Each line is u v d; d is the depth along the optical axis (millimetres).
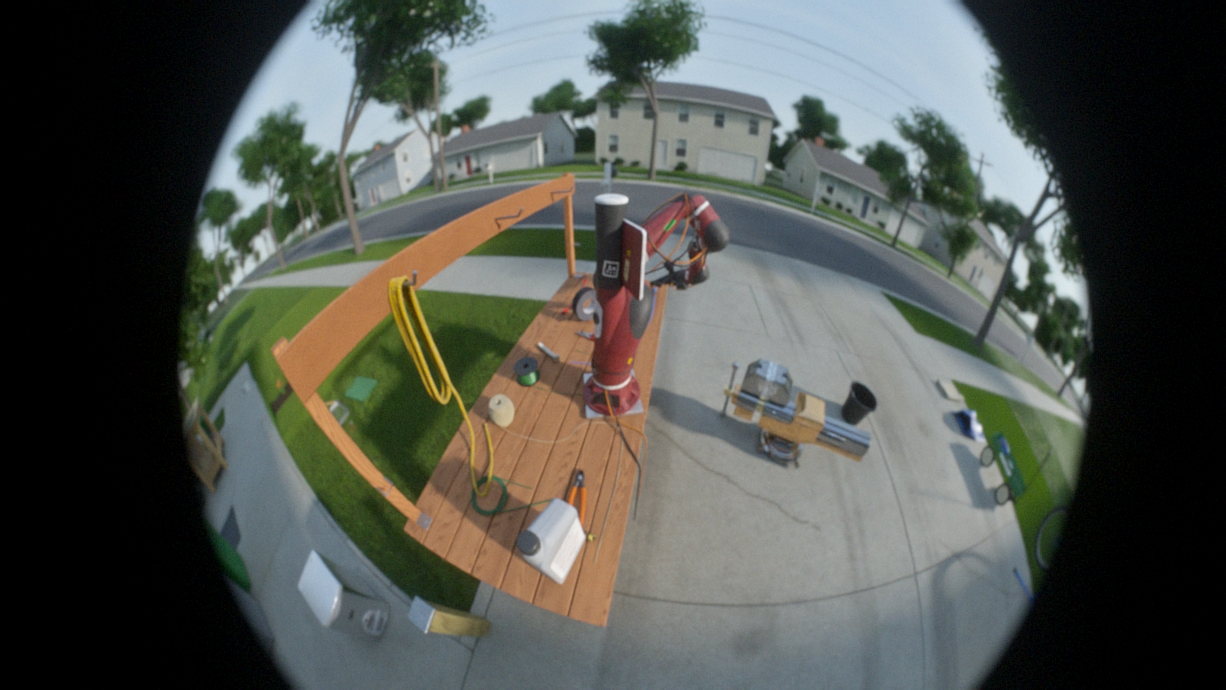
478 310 2995
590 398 933
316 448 1309
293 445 1223
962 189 5790
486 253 4432
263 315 3102
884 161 28244
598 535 632
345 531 983
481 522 612
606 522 660
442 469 705
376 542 1036
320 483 1130
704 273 1332
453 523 591
